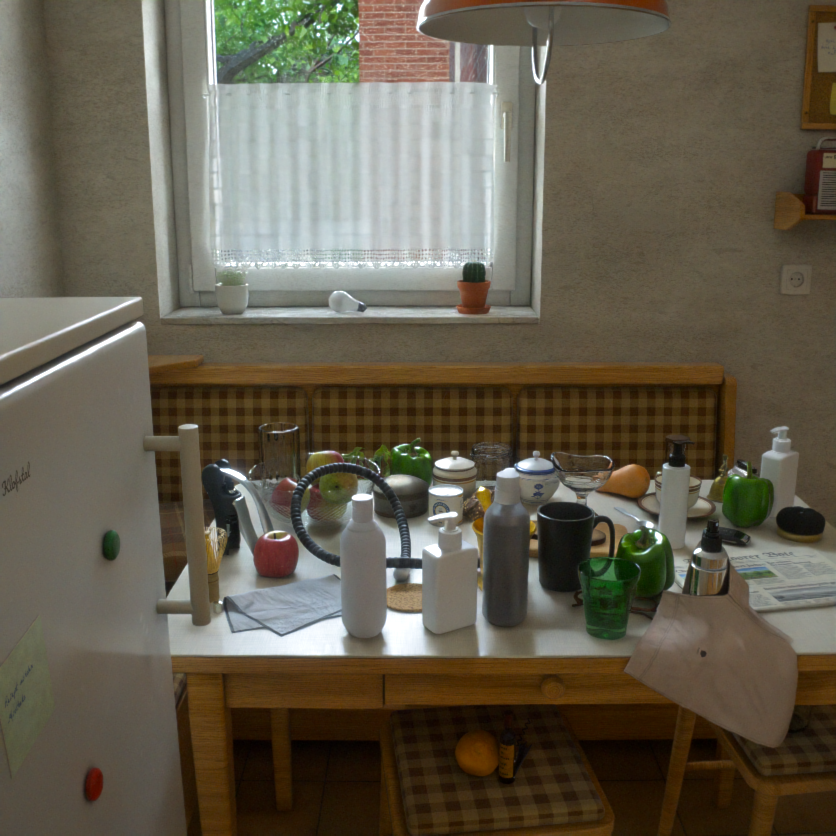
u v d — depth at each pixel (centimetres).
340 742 231.1
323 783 214.9
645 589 136.9
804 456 251.8
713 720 123.9
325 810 205.4
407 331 244.0
